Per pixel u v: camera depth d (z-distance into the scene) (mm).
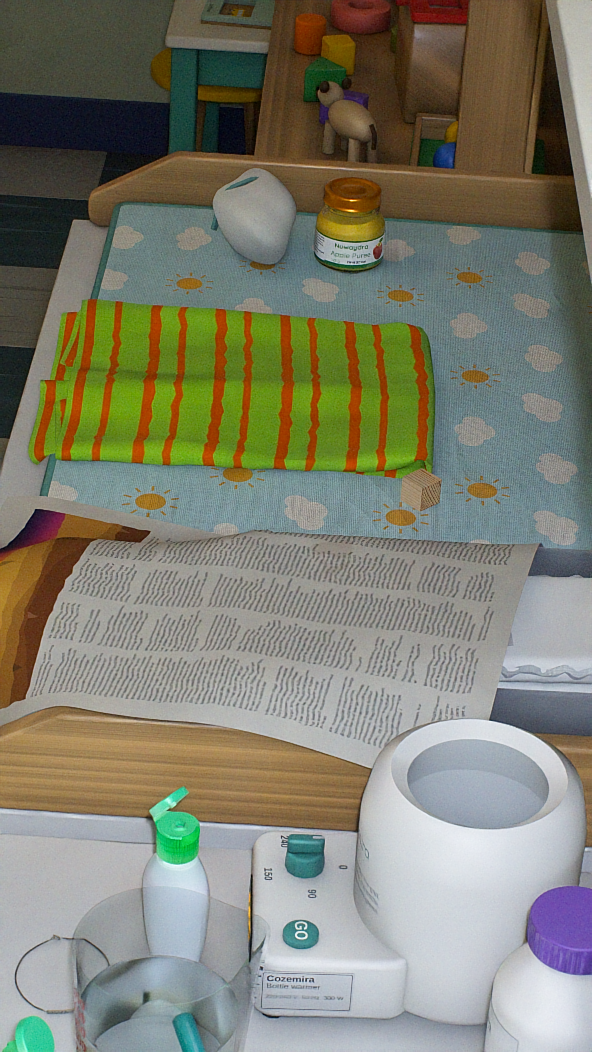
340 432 1721
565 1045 1084
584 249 2051
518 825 1201
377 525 1632
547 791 1249
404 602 1429
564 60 1023
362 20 2800
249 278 1961
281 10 2868
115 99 4433
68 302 1977
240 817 1391
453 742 1269
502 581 1447
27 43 4379
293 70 2694
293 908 1265
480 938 1214
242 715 1348
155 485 1662
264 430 1717
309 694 1358
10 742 1367
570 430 1766
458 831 1193
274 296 1934
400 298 1944
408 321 1909
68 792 1385
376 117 2585
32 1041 1076
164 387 1744
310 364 1812
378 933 1245
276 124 2551
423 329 1899
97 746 1366
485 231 2070
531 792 1274
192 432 1710
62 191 4308
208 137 4386
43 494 1645
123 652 1402
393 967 1234
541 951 1081
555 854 1206
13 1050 1090
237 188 1960
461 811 1303
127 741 1363
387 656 1381
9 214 4208
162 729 1357
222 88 4025
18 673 1407
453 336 1892
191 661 1384
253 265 1985
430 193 2080
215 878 1352
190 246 2012
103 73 4406
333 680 1365
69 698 1369
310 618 1417
